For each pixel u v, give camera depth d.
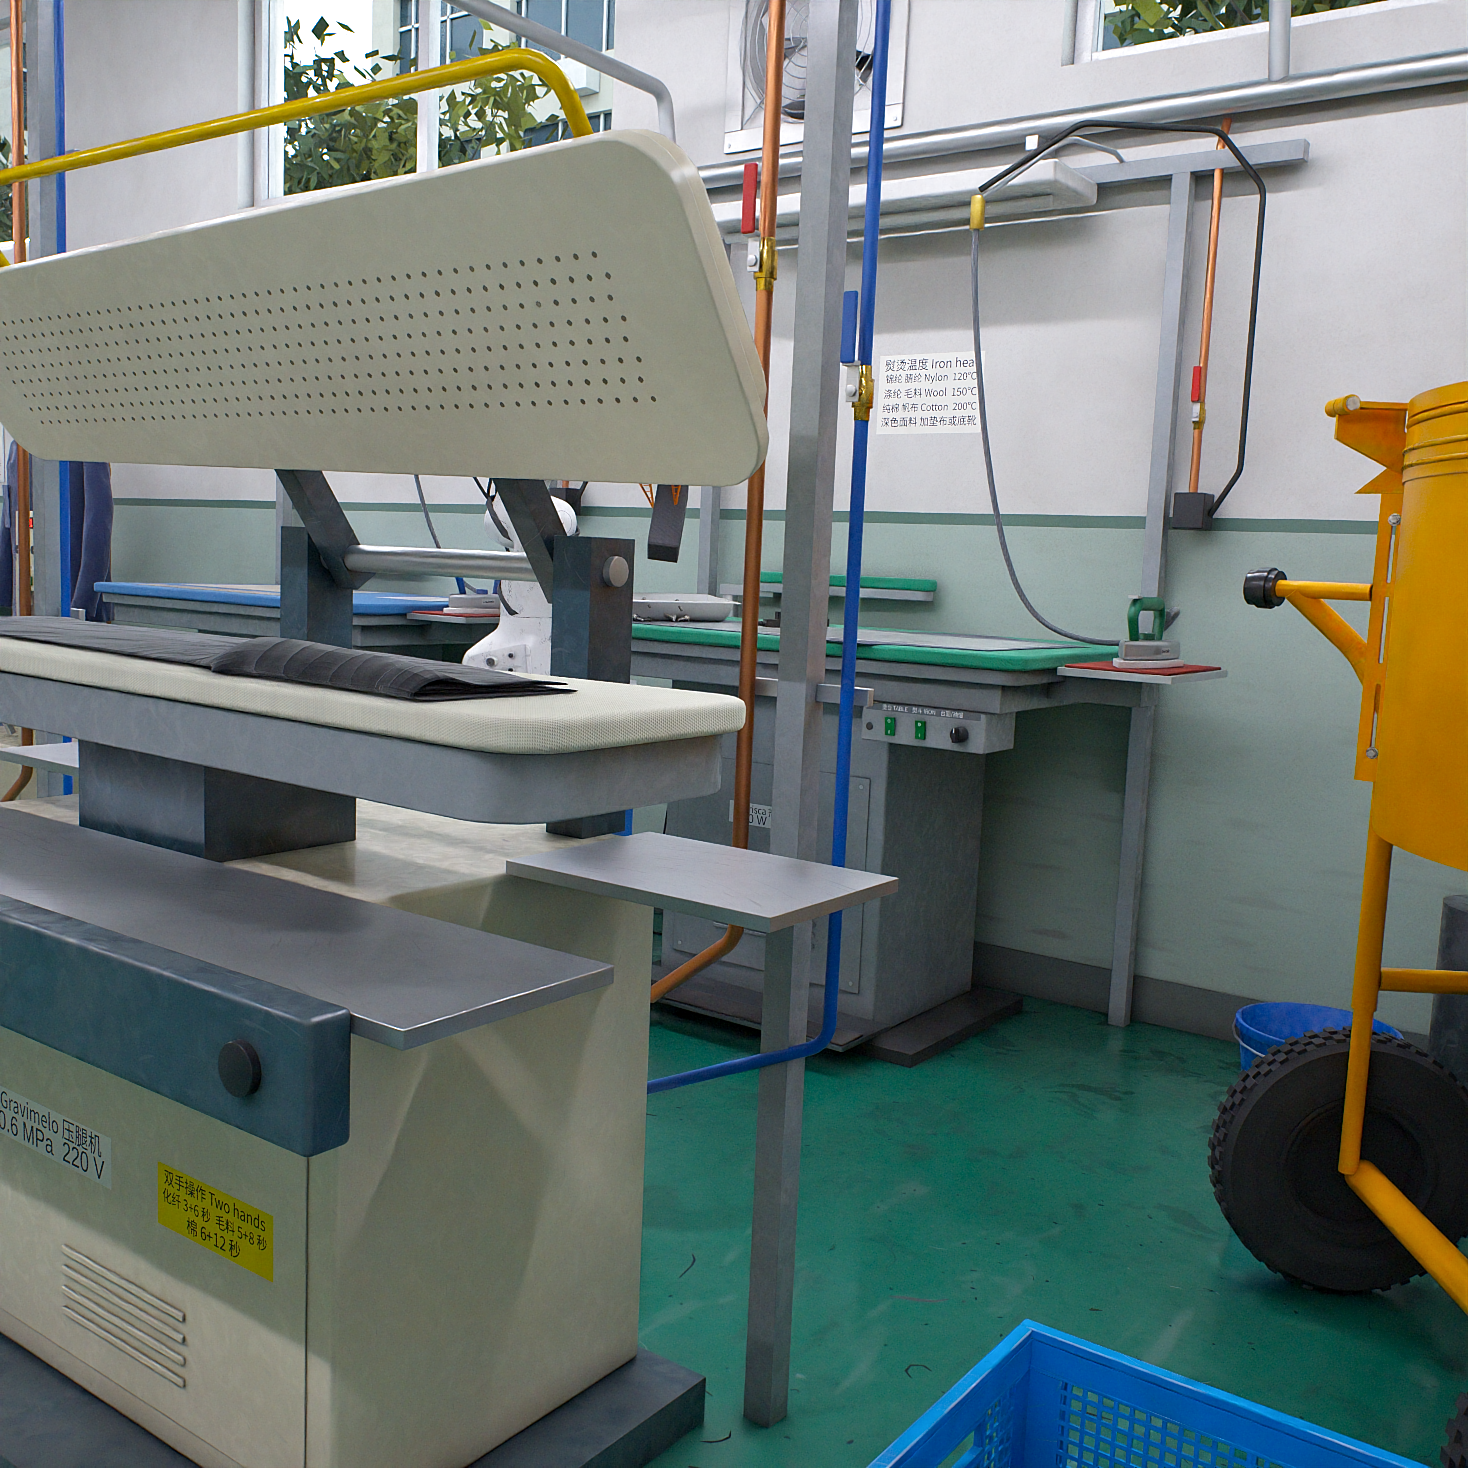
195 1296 1.542
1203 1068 3.168
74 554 5.264
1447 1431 1.436
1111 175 3.303
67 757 2.100
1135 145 3.346
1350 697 3.155
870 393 1.606
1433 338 3.009
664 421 1.377
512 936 1.556
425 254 1.400
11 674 1.629
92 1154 1.644
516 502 1.710
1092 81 3.395
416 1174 1.478
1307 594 2.055
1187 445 3.325
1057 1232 2.351
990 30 3.535
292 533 2.019
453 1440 1.564
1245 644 3.279
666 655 3.326
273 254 1.517
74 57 5.853
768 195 1.661
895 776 3.150
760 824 3.322
